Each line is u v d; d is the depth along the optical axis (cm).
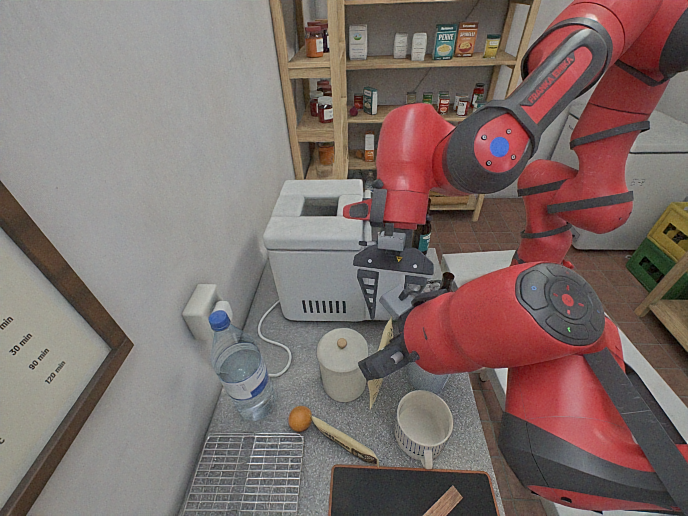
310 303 84.7
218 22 74.6
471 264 107.6
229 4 80.6
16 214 29.8
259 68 103.9
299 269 76.8
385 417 70.5
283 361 81.9
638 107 59.3
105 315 40.1
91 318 38.2
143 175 49.5
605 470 23.0
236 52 85.2
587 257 240.7
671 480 20.5
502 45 225.6
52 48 34.9
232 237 83.4
